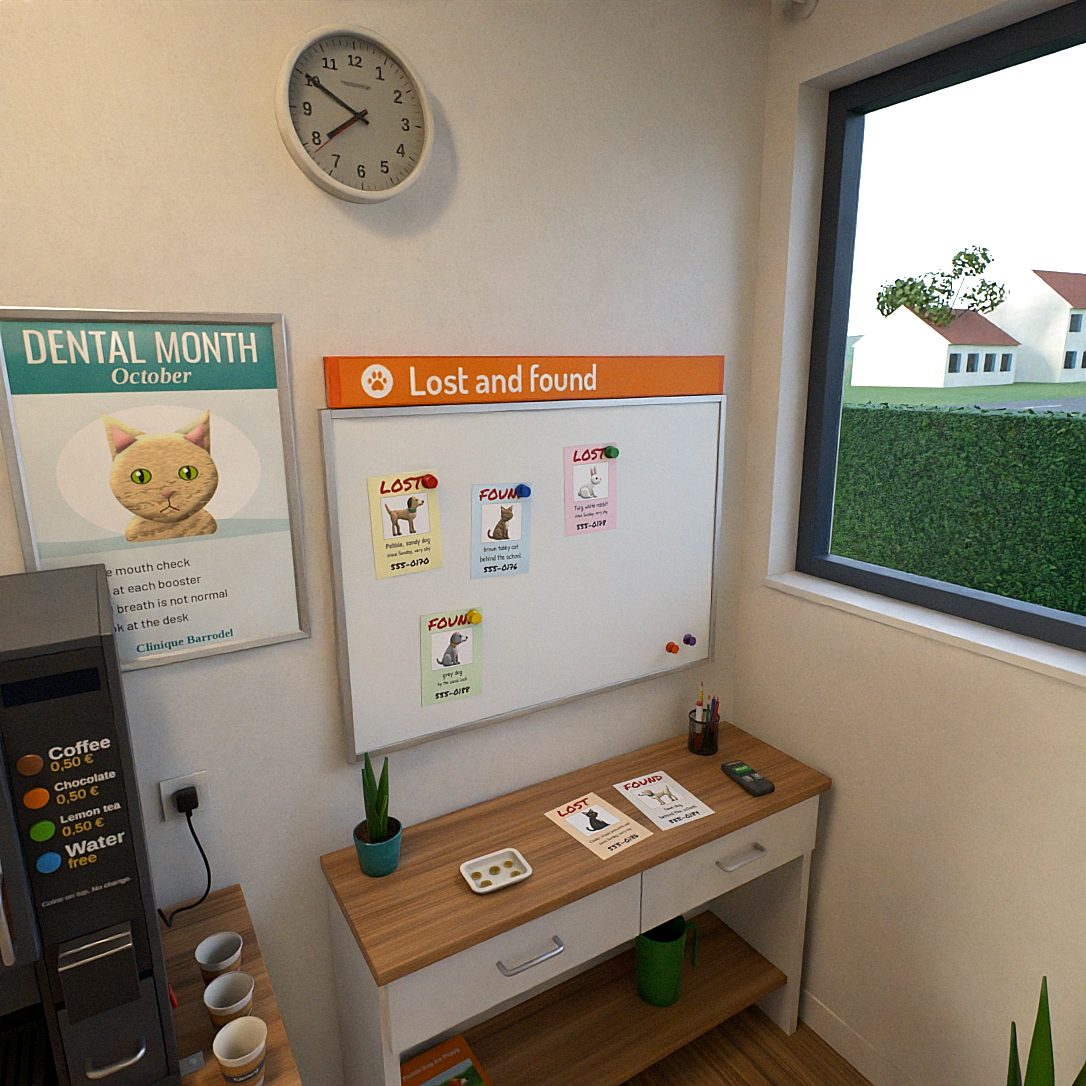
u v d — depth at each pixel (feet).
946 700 5.342
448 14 4.609
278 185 4.307
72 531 4.101
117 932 3.200
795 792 5.957
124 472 4.175
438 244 4.859
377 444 4.835
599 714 6.375
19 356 3.829
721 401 6.276
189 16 3.932
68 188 3.811
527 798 5.909
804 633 6.375
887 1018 6.145
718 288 6.136
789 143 5.872
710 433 6.306
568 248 5.353
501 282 5.138
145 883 3.276
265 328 4.405
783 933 6.684
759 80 5.938
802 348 6.313
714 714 6.578
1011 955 5.171
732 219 6.071
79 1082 3.293
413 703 5.343
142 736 4.511
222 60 4.047
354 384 4.643
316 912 5.350
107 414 4.078
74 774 3.044
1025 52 4.734
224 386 4.352
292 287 4.453
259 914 5.127
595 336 5.615
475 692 5.592
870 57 5.247
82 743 3.037
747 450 6.663
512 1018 6.303
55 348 3.901
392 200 4.654
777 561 6.676
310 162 4.236
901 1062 6.081
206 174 4.112
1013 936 5.142
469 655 5.501
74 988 3.050
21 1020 3.705
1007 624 5.245
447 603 5.327
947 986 5.630
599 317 5.600
